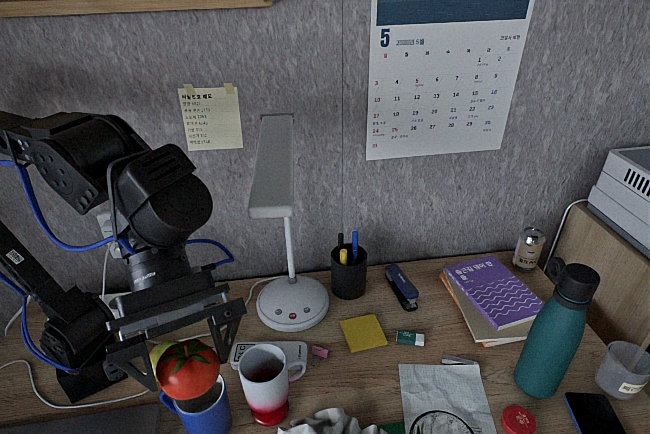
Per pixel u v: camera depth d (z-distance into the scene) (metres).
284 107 0.788
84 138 0.372
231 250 0.959
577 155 0.944
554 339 0.640
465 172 0.928
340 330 0.852
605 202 0.913
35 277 0.648
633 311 0.848
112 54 0.697
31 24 0.657
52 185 0.387
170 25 0.685
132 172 0.324
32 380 0.765
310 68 0.755
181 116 0.771
